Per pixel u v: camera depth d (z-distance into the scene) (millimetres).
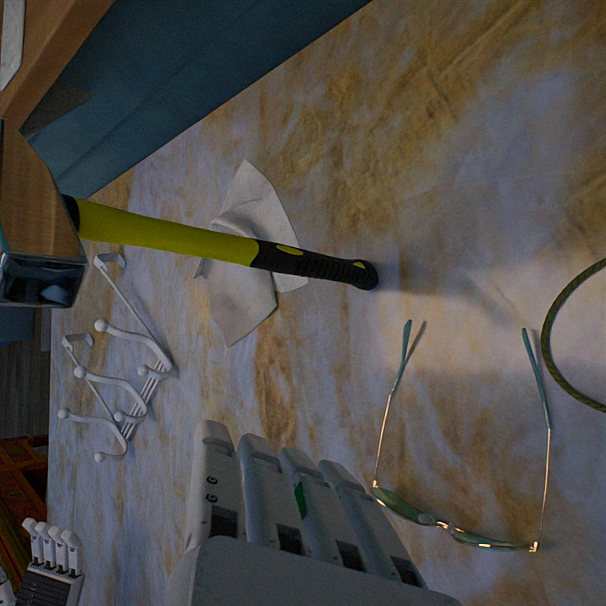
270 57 1007
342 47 447
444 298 358
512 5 332
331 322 439
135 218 235
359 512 157
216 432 173
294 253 324
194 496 130
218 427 183
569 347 295
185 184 642
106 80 1076
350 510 162
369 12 425
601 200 287
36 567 609
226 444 167
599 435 281
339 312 432
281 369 484
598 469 281
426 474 361
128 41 950
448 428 350
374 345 402
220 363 562
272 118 516
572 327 295
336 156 445
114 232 223
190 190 632
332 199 446
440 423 355
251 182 535
